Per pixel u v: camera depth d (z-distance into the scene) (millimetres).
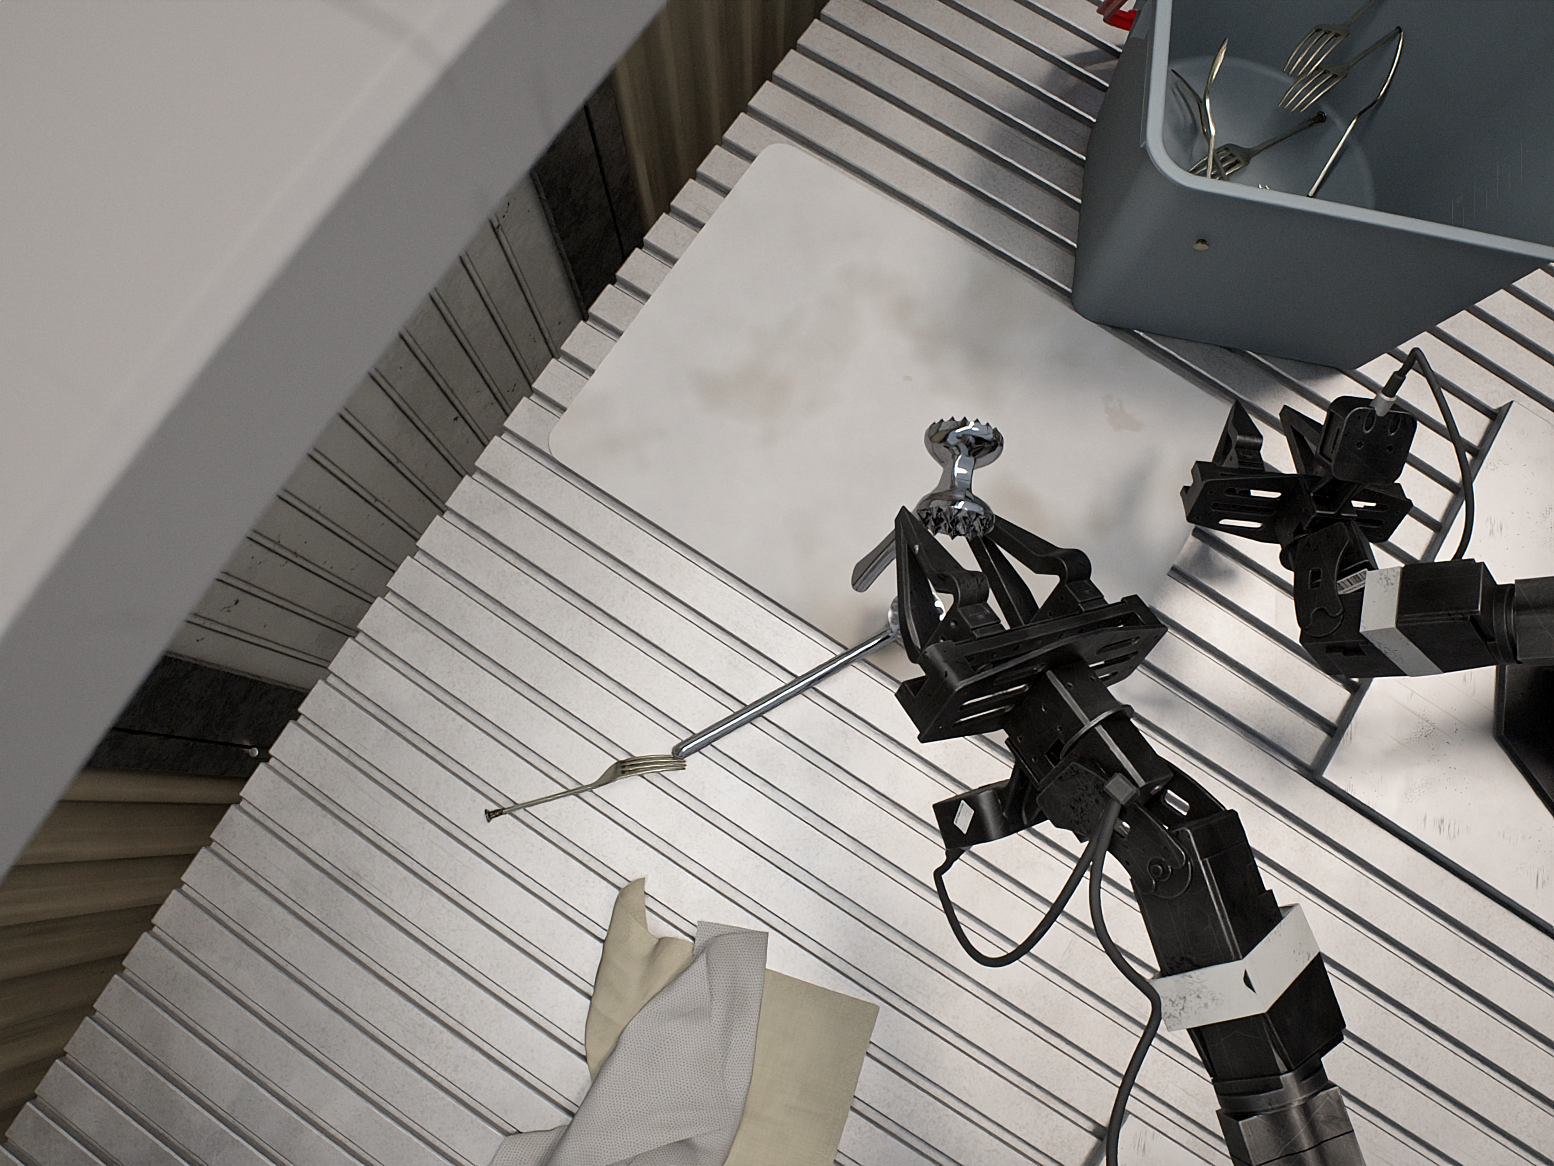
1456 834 814
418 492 1342
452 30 53
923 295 911
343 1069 797
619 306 912
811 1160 783
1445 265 690
